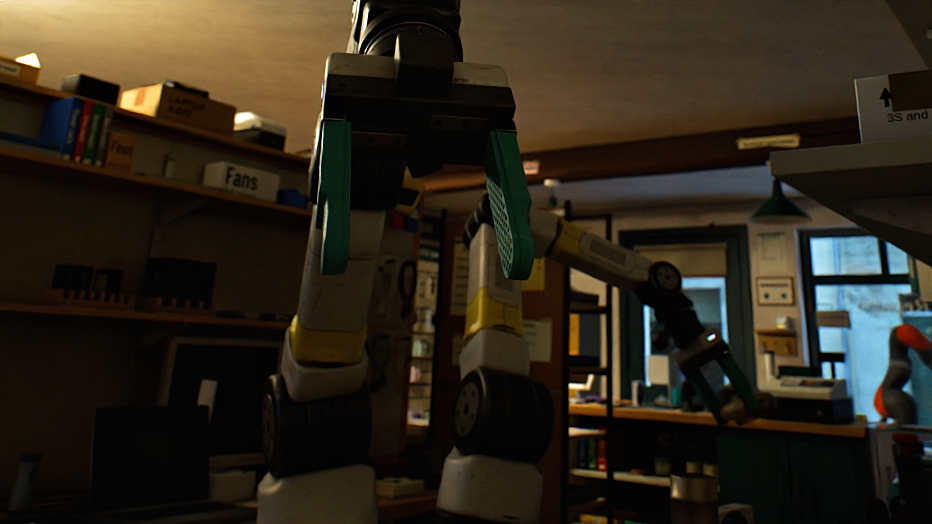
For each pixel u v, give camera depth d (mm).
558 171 5114
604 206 7050
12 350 2206
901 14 1223
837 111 4171
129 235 2526
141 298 2403
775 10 3015
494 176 471
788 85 3815
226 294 2769
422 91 494
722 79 3772
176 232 2656
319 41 3510
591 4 3030
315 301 973
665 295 1624
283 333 2932
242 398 2541
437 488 2501
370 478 1064
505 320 1364
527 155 5278
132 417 2035
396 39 532
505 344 1328
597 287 7037
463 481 1179
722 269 6483
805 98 3990
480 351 1308
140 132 2612
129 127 2580
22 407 2203
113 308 2258
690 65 3611
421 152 509
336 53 515
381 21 553
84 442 2317
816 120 4338
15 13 3343
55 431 2260
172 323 2415
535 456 1236
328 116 475
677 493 634
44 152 2122
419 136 518
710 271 6531
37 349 2257
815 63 3525
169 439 2086
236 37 3504
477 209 1575
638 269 1639
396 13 553
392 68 511
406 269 3476
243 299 2820
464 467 1188
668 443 4530
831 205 723
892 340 5265
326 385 1026
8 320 2210
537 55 3567
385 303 3368
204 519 1860
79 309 2117
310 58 3722
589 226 7252
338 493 1036
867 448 3655
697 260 6615
